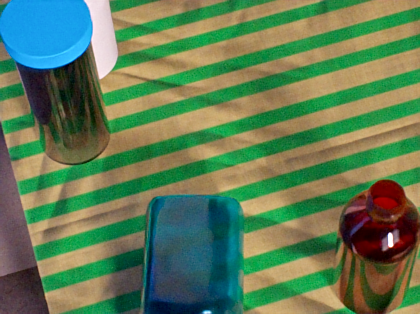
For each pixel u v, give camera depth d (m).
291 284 0.660
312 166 0.703
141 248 0.677
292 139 0.714
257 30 0.761
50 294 0.664
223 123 0.723
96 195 0.698
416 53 0.746
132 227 0.685
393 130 0.714
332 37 0.756
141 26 0.767
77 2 0.626
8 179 1.364
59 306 0.659
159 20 0.770
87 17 0.620
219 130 0.720
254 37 0.758
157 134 0.720
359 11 0.766
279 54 0.750
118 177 0.704
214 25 0.765
